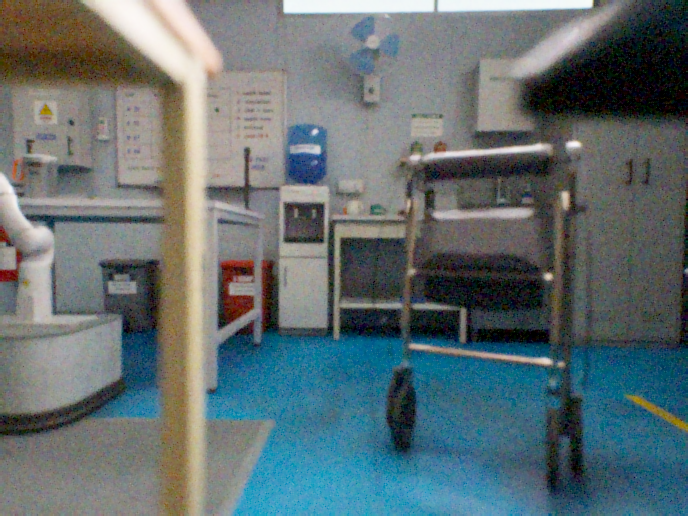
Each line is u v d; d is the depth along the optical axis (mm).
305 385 1826
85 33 473
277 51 3057
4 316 1636
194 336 529
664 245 2576
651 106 428
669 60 379
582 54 366
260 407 1583
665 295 2588
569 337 1183
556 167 2766
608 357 2360
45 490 1062
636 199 2571
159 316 3169
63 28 464
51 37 485
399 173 3061
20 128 2999
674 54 368
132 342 2569
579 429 1120
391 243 3084
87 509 985
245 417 1493
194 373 531
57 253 3177
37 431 1375
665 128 2548
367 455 1238
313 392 1743
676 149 2551
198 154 535
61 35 479
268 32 3054
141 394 1711
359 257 3097
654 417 1556
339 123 3062
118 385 1693
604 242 2588
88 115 3085
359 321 3116
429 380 1913
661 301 2590
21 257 3182
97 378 1566
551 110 416
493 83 2864
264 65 3065
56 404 1405
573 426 1131
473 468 1177
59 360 1406
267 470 1153
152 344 2523
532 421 1494
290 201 2738
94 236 3162
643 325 2600
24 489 1065
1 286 3202
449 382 1890
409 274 1253
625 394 1784
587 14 2971
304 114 3069
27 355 1359
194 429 535
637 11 271
